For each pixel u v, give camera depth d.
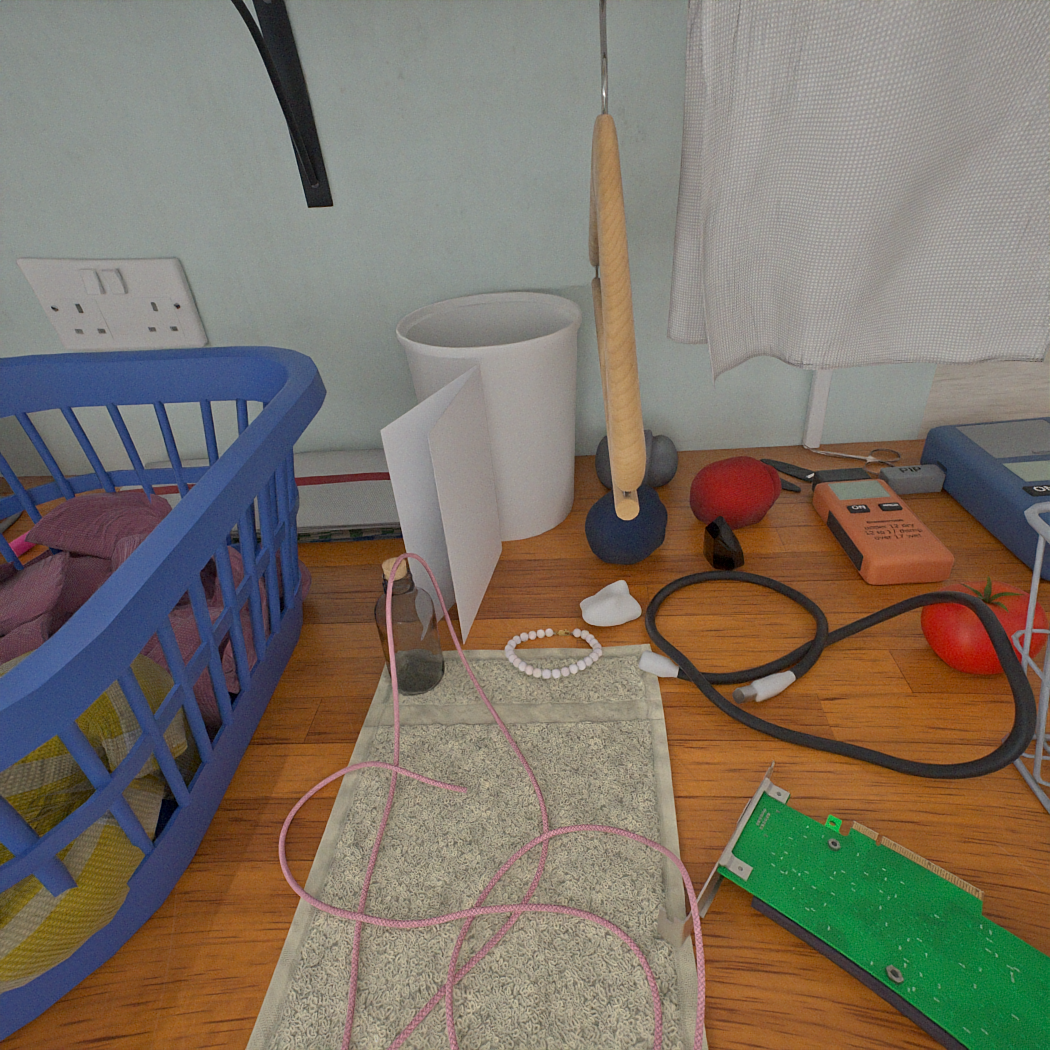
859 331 0.437
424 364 0.563
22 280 0.716
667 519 0.615
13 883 0.287
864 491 0.618
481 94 0.602
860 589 0.549
